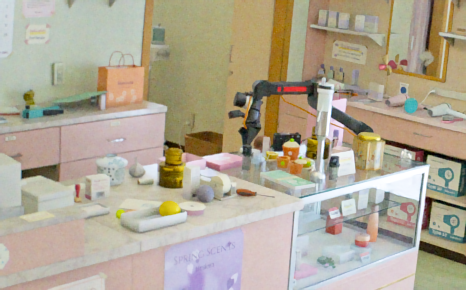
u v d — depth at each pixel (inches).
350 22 239.35
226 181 117.87
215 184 117.78
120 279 98.74
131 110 172.63
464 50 220.38
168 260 104.79
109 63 176.01
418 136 211.44
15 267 83.73
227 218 110.44
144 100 184.23
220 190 117.44
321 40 243.51
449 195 213.43
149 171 127.37
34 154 154.25
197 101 279.33
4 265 82.38
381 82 236.21
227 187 118.01
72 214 88.99
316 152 145.88
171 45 283.33
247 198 119.99
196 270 109.40
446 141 207.16
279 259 123.36
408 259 153.63
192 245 107.83
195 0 274.13
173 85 285.15
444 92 224.58
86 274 94.13
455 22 220.70
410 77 230.72
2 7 157.45
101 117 166.12
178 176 120.15
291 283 126.94
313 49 241.53
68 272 91.82
